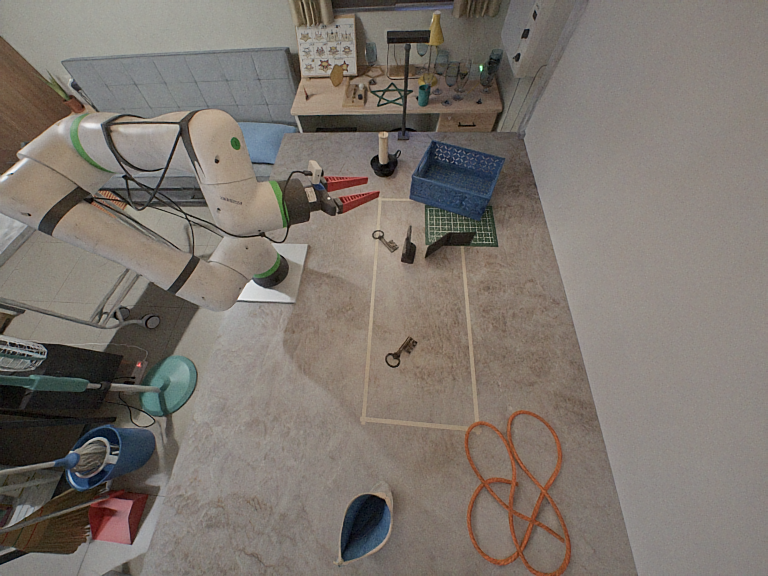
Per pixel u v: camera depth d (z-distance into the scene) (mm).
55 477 1433
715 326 487
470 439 753
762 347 421
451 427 768
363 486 718
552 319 892
